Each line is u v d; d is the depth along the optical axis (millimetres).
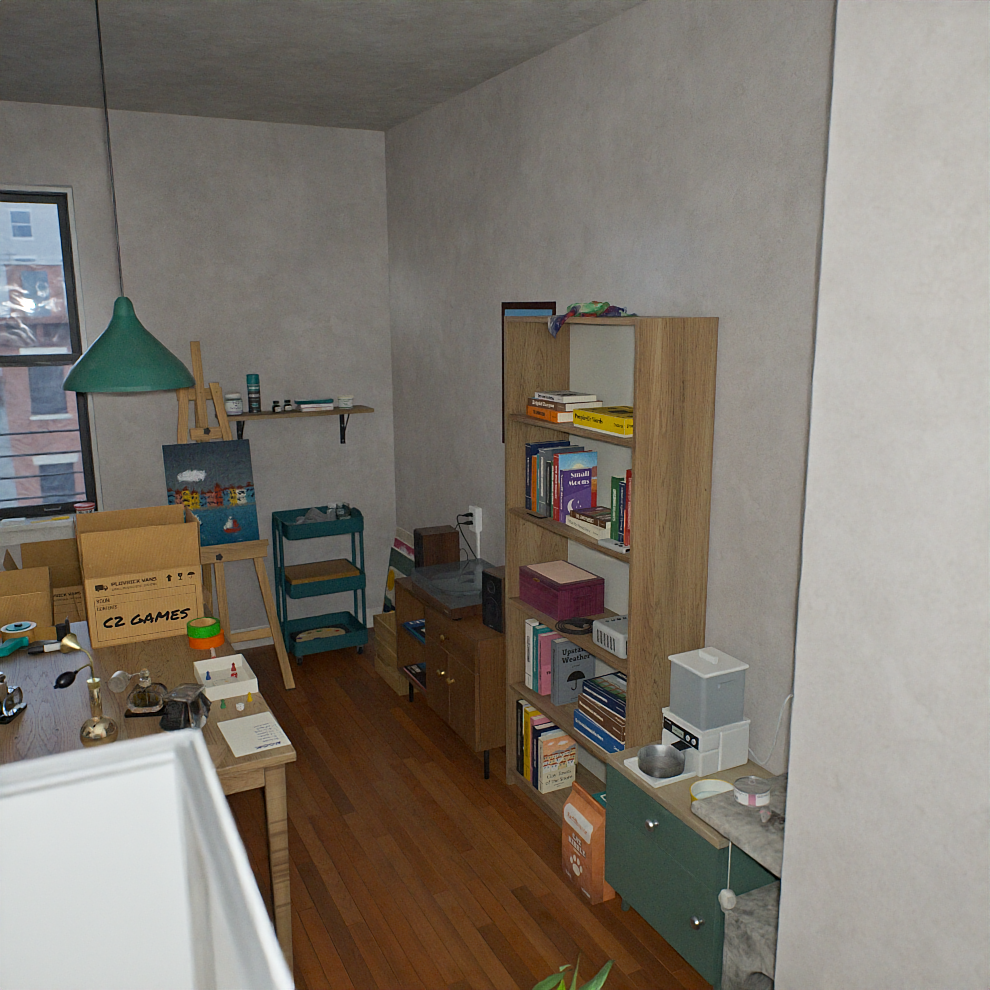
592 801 2812
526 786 3377
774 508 2488
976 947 1228
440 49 3268
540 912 2780
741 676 2566
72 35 3061
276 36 3093
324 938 2674
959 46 1123
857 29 1253
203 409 4267
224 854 720
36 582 3527
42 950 902
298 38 3118
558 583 3105
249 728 2372
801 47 2247
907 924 1328
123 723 2410
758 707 2626
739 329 2542
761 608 2573
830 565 1393
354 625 5004
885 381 1269
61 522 4397
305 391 4854
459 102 3969
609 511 2992
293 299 4738
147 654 2888
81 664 2811
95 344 2485
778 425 2444
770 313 2430
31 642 2980
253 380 4609
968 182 1130
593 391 3182
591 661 3275
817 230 2259
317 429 4921
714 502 2710
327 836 3188
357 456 5052
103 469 4468
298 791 3486
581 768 3485
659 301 2851
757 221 2439
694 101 2615
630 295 2985
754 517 2562
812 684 1451
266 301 4678
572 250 3272
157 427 4547
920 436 1227
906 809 1309
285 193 4624
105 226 4281
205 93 3909
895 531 1279
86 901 912
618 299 3048
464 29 3033
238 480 4309
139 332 2512
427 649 3823
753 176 2436
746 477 2576
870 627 1335
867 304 1284
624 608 3142
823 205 2234
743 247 2496
